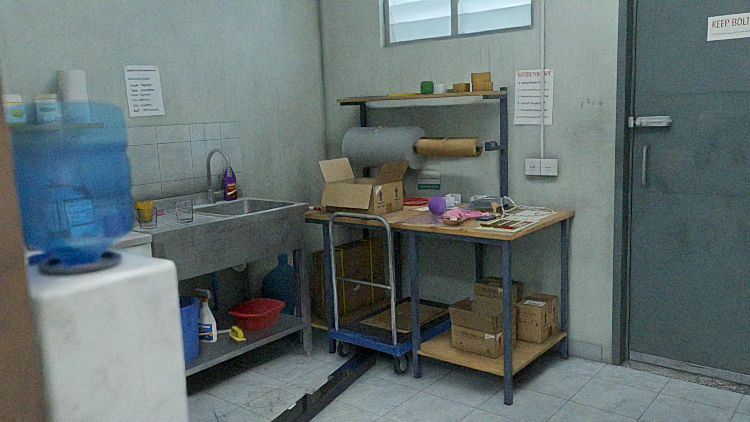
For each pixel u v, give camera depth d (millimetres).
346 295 3689
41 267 1481
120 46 3083
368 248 3817
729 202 2863
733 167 2835
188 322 2908
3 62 2691
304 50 4032
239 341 3129
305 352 3530
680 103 2932
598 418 2677
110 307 1452
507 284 2733
